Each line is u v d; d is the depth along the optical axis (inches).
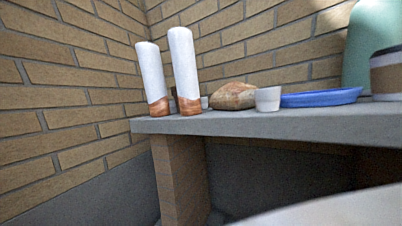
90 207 22.06
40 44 18.58
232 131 13.23
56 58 19.48
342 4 18.21
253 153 26.34
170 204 22.42
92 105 22.28
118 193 25.31
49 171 18.65
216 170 31.27
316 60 19.90
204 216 30.27
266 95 12.58
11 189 16.68
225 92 17.22
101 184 23.09
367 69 15.01
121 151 25.64
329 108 11.47
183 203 23.70
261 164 26.06
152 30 32.02
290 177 24.22
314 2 19.10
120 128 25.53
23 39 17.67
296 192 24.31
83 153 21.22
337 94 11.96
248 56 23.60
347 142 9.68
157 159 22.01
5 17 16.97
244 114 13.17
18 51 17.30
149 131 19.19
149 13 31.43
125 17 27.91
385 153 15.08
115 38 25.82
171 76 32.30
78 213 20.99
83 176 21.25
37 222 18.14
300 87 21.09
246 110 16.06
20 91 17.15
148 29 32.43
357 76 15.56
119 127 25.39
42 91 18.34
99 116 22.89
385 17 14.03
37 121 17.94
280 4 20.65
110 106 24.29
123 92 26.27
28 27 18.05
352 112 9.38
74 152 20.46
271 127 11.52
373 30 14.48
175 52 15.94
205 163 31.44
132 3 29.50
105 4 25.19
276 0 20.68
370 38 14.65
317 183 22.66
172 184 21.39
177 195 22.31
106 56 24.41
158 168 22.29
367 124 9.14
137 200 28.48
